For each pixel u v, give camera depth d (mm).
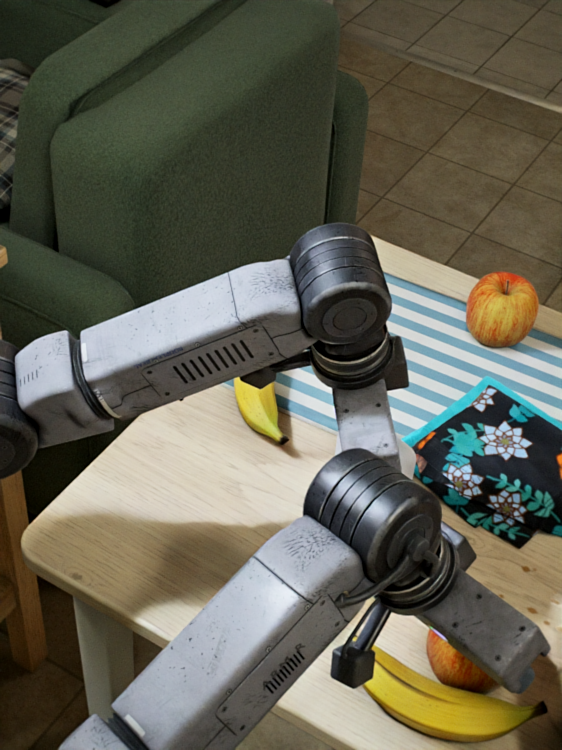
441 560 839
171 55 1650
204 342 913
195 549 1100
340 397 976
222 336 911
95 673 1243
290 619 750
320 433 1212
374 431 951
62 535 1103
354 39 3296
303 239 923
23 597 1713
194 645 757
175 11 1665
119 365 921
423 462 1175
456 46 3301
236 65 1644
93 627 1180
